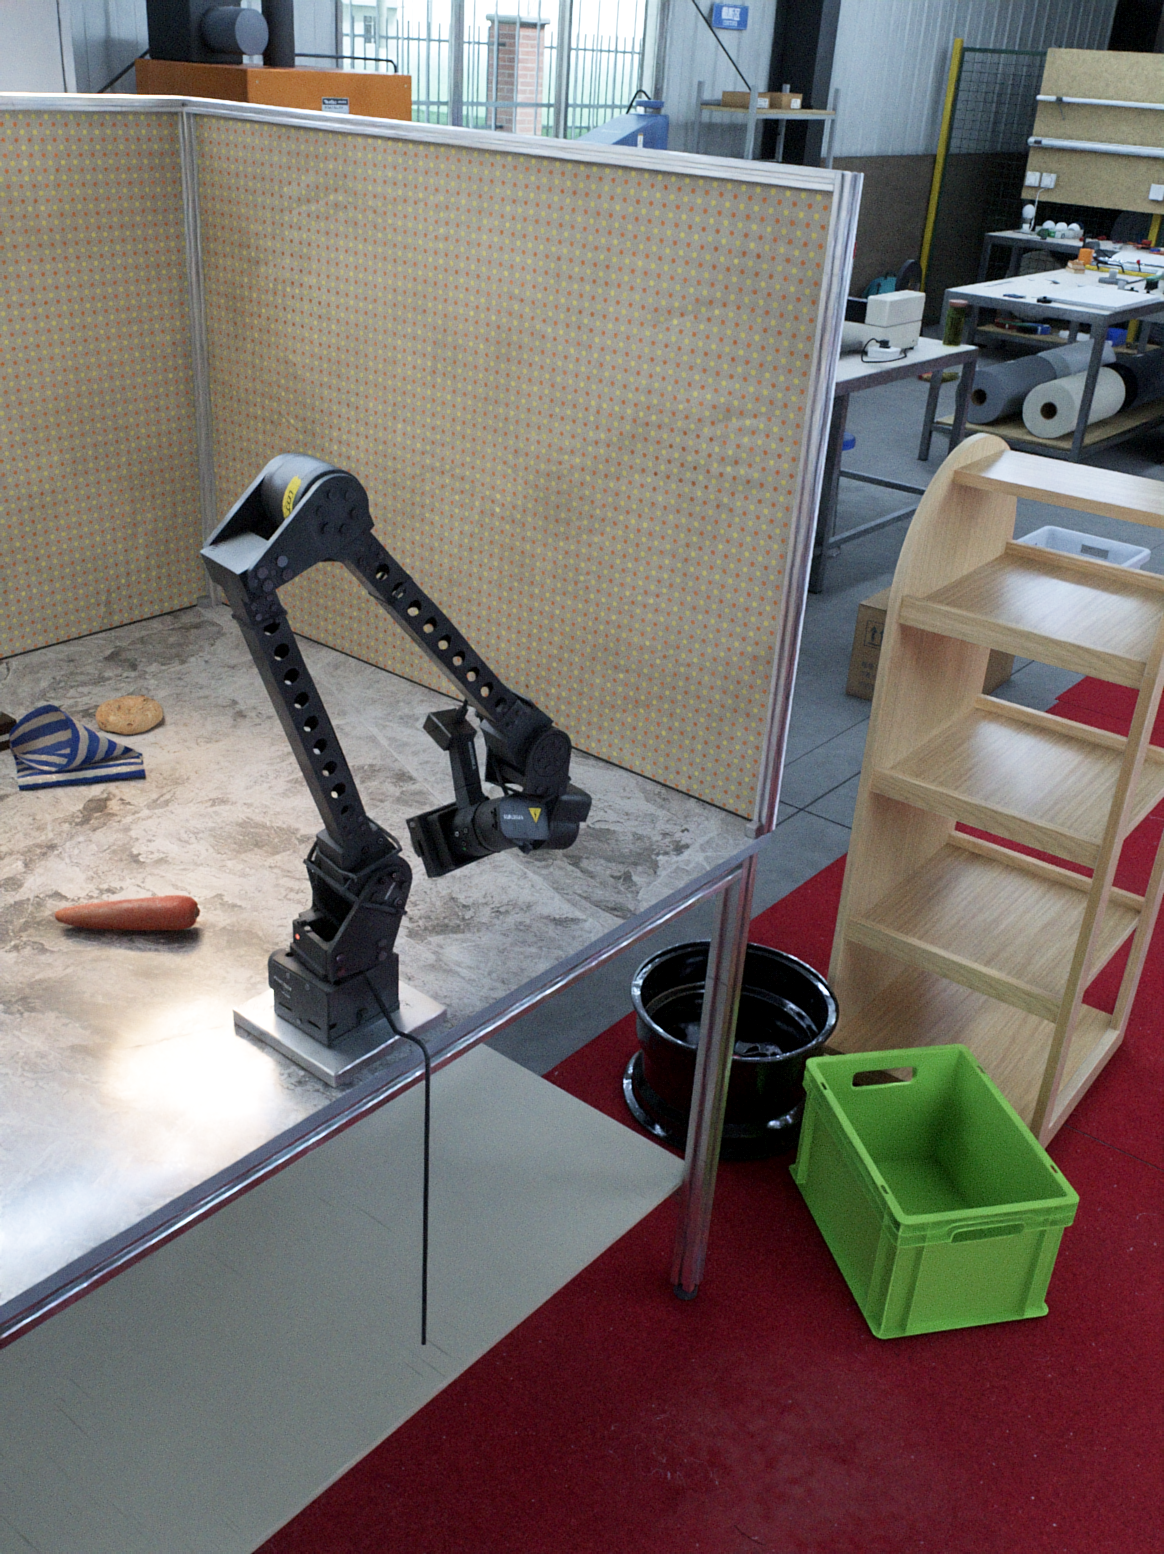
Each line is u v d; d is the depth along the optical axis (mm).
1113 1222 2529
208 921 1681
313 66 5775
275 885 1759
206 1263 2018
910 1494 2024
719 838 1930
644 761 2067
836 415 5128
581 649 2076
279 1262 2027
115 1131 1356
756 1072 2542
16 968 1576
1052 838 2418
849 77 9471
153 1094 1405
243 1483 1717
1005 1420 2144
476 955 1651
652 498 1911
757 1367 2204
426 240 2021
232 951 1629
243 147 2195
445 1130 2292
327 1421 1801
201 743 2093
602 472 1951
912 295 5526
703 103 8097
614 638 2030
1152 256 8199
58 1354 1867
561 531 2030
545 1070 2813
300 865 1805
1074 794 2587
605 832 1927
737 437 1798
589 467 1962
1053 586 2609
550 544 2051
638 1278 2349
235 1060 1458
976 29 10563
